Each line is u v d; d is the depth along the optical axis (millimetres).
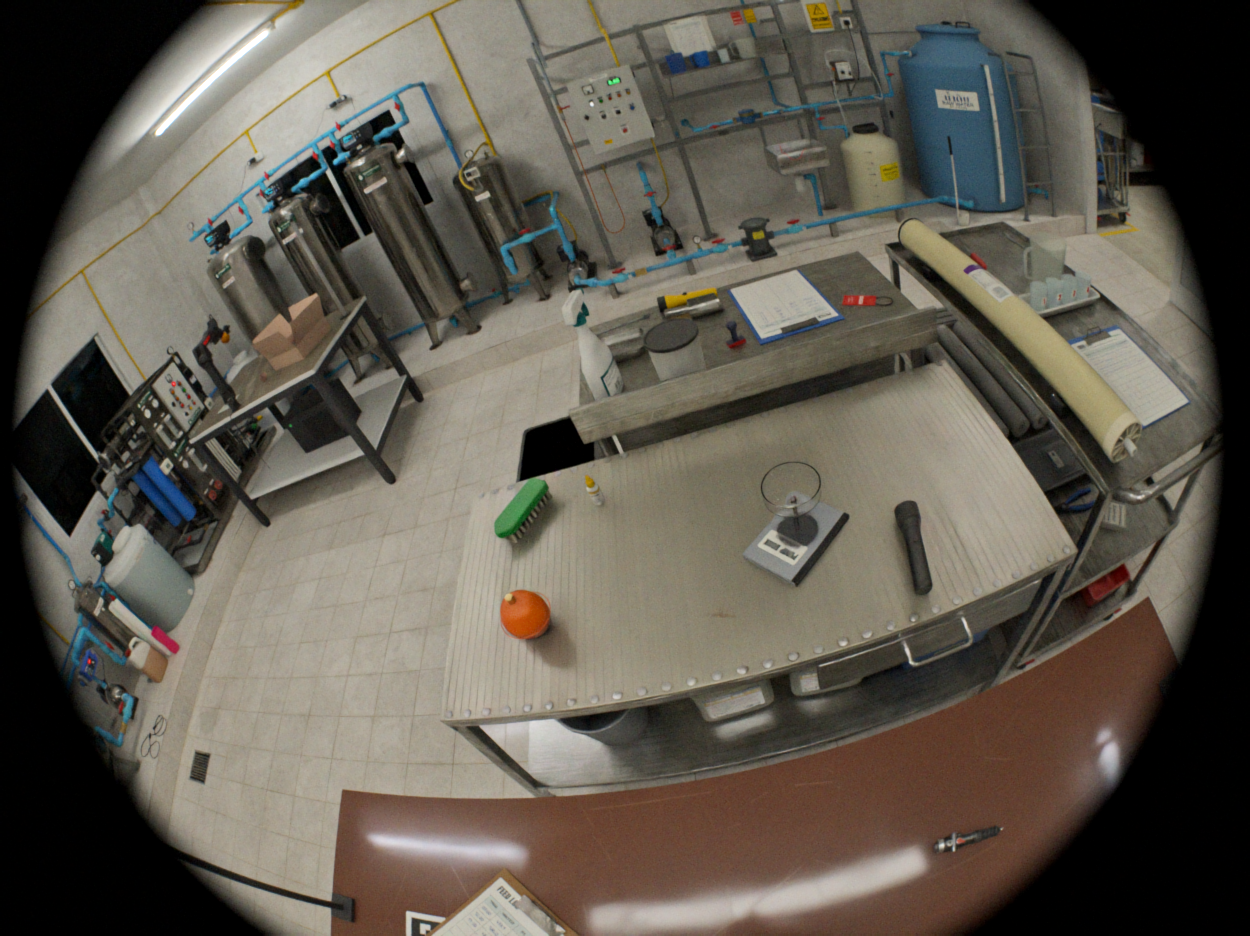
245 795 1615
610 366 1283
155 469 2606
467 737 965
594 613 982
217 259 3097
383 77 3011
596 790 1412
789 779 693
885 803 601
